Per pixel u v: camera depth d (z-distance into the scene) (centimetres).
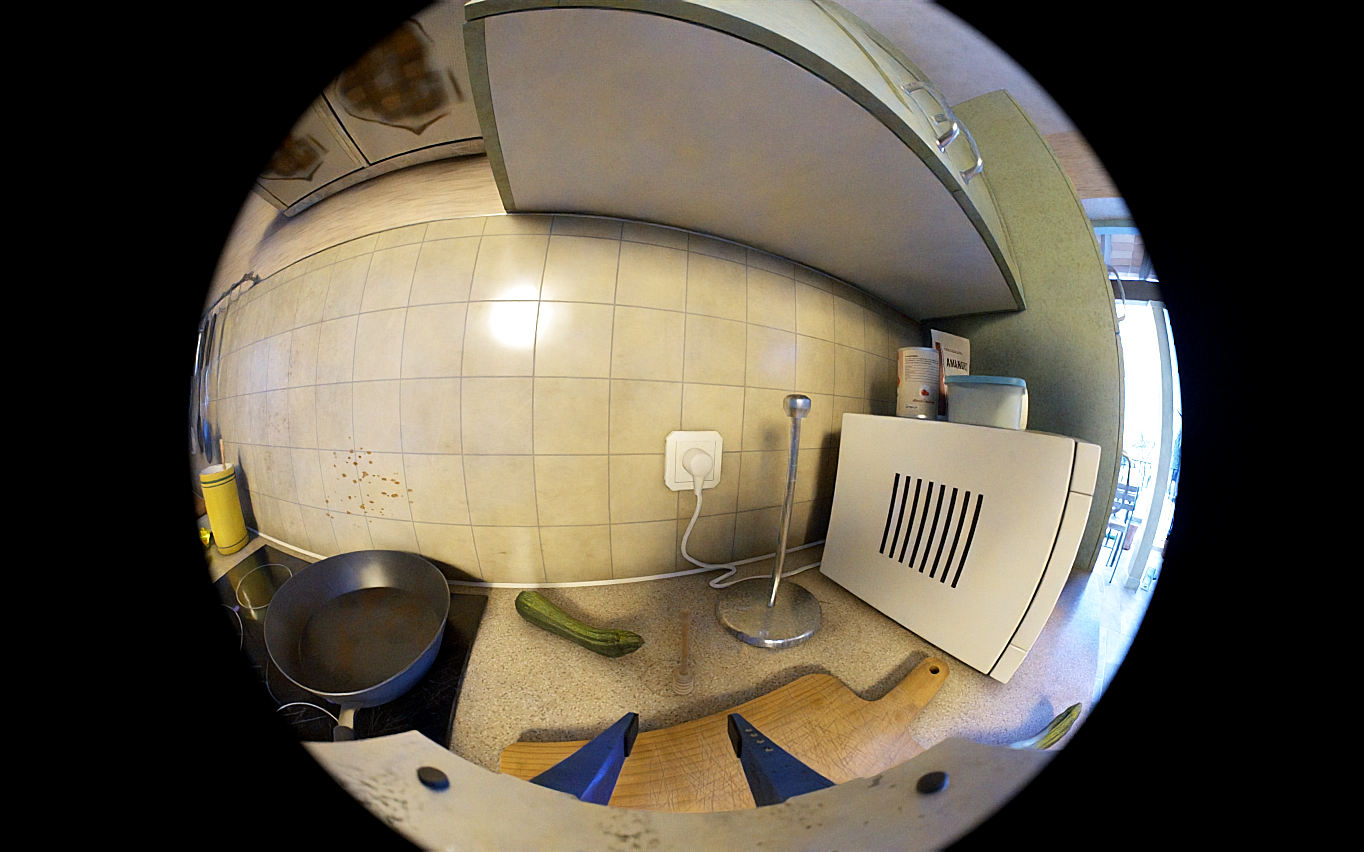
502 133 15.0
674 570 43.1
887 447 31.1
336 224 16.5
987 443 18.7
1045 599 9.1
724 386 42.6
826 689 18.3
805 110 13.8
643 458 39.6
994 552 16.4
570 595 35.3
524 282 31.6
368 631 14.7
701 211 33.2
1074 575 15.3
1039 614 9.1
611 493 38.6
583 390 36.0
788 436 47.6
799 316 46.1
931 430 25.3
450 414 30.2
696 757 12.7
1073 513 8.6
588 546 38.2
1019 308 33.4
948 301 44.3
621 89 12.8
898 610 26.1
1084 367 18.9
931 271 35.6
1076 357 20.7
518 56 6.6
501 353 31.9
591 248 33.9
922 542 25.1
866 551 32.8
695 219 35.3
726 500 44.8
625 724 8.7
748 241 40.5
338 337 21.4
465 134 19.6
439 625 21.5
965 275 32.0
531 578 35.7
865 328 52.5
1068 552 8.2
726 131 18.2
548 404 34.7
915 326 60.4
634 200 30.6
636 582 40.5
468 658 19.5
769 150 20.2
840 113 12.9
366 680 8.9
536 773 8.9
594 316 35.4
